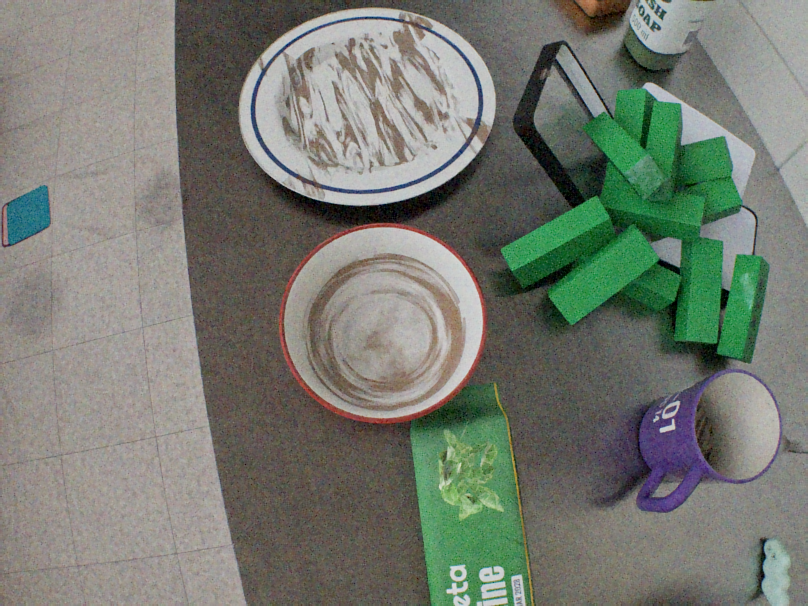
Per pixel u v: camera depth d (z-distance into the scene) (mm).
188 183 504
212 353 447
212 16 586
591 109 460
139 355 1373
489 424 394
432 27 544
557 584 381
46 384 1344
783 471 402
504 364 442
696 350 443
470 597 352
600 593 376
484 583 355
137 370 1359
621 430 421
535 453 417
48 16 1876
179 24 584
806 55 422
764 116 512
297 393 435
